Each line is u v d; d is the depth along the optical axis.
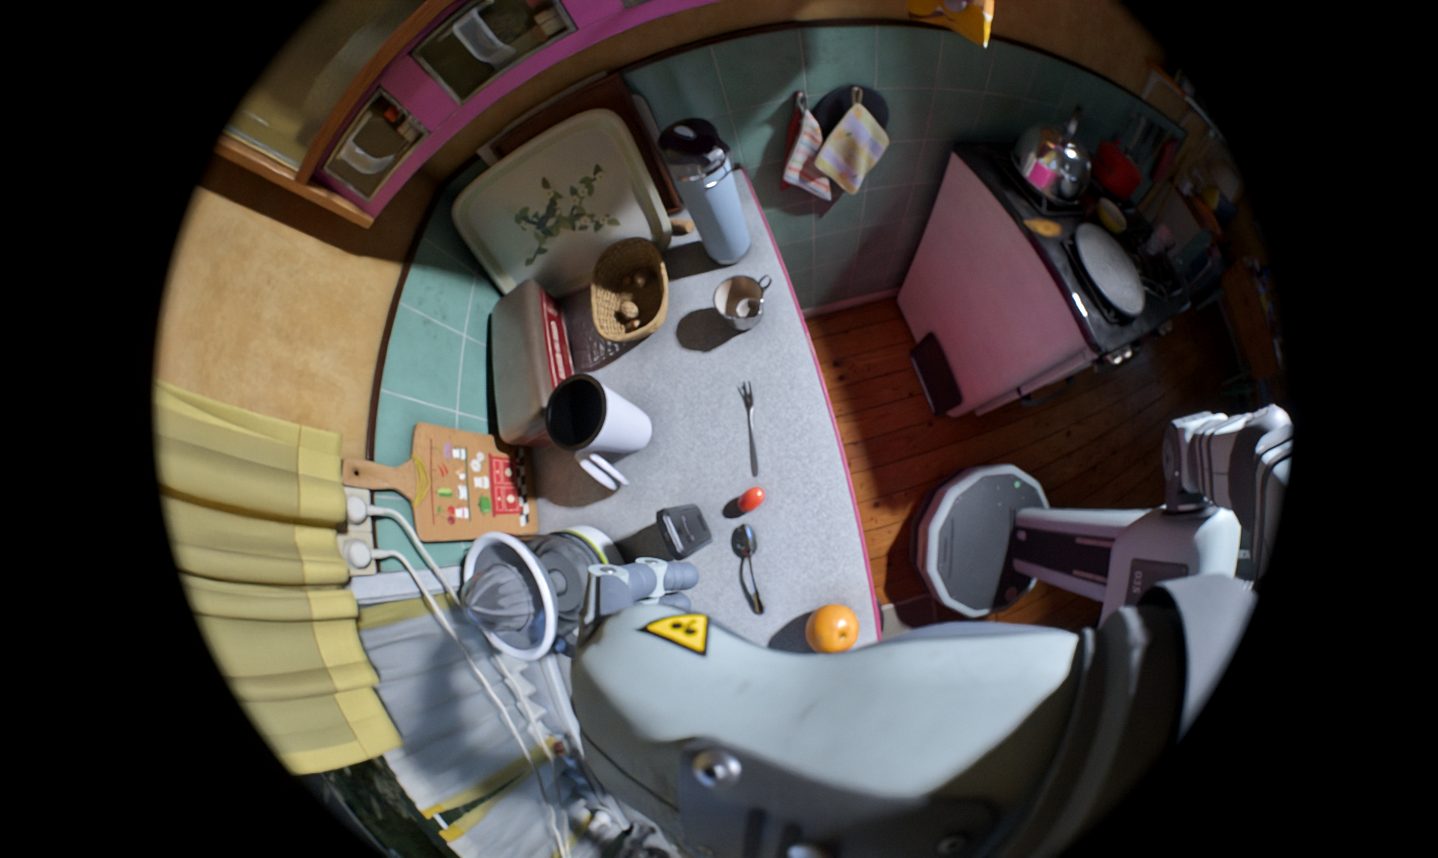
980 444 1.067
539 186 0.458
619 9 0.147
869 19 0.275
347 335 0.264
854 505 0.419
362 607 0.219
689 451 0.492
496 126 0.379
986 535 0.791
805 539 0.424
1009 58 0.262
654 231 0.562
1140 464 0.761
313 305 0.203
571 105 0.382
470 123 0.347
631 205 0.518
